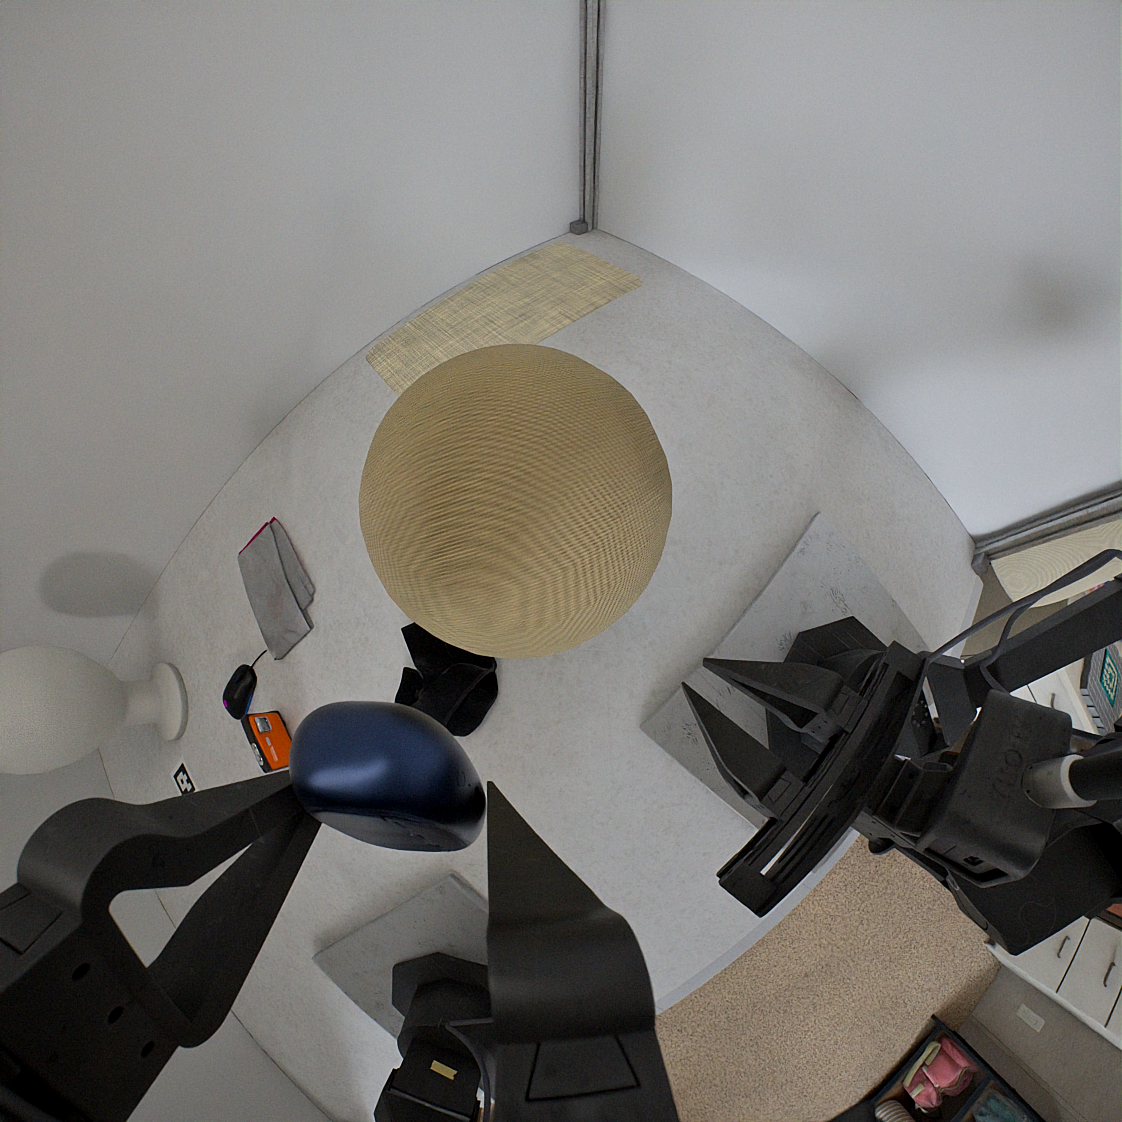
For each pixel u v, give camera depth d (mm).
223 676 363
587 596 146
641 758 356
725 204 402
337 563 416
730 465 454
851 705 135
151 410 264
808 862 92
